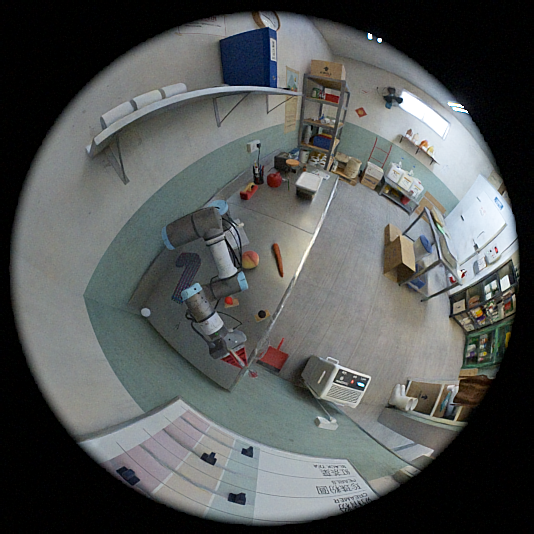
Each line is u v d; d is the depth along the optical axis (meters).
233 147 0.684
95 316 0.261
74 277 0.209
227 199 0.889
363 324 1.291
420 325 1.163
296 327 1.332
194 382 0.419
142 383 0.225
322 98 0.855
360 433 0.311
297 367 1.162
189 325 0.562
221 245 0.398
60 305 0.111
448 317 1.077
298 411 0.536
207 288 0.431
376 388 0.939
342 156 2.231
